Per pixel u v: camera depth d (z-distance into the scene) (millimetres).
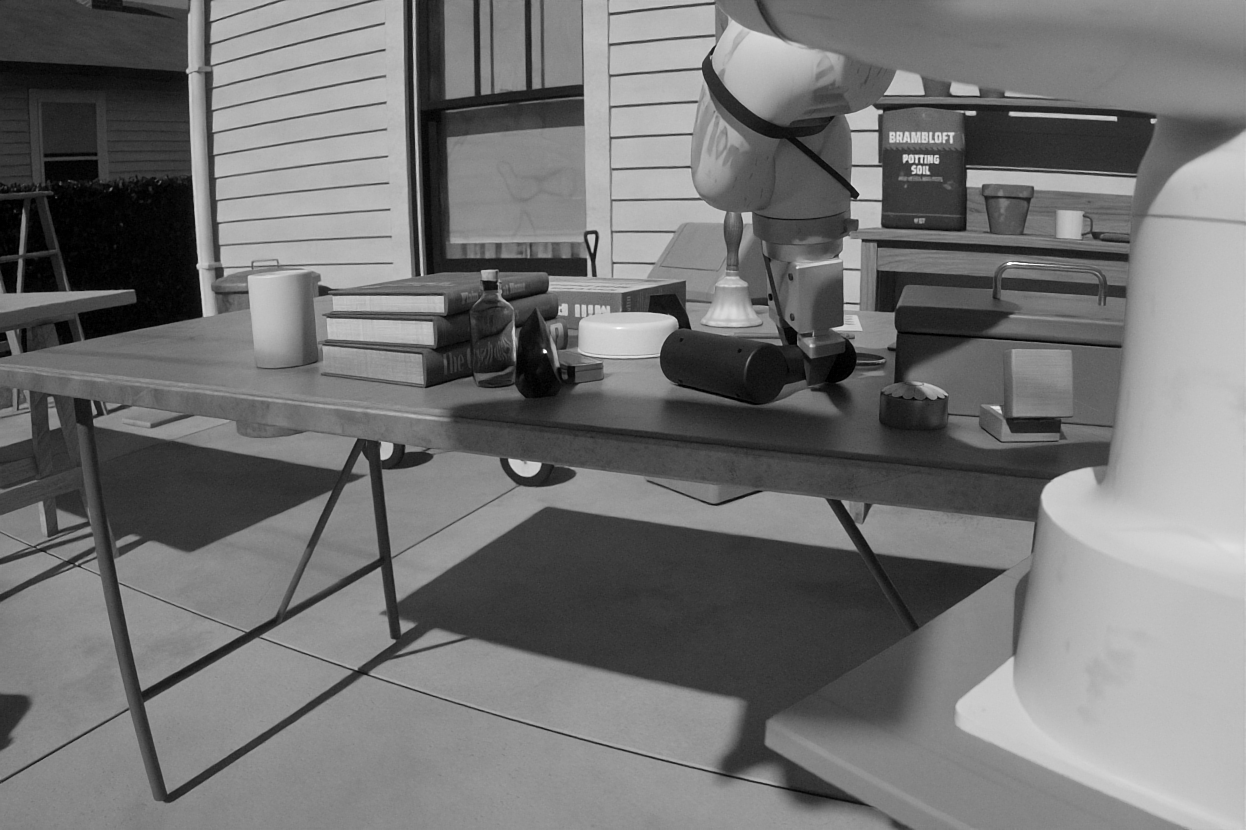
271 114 3563
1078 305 617
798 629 1775
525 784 1279
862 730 268
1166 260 214
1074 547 235
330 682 1562
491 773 1305
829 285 627
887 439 544
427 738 1396
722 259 2412
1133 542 228
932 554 2137
